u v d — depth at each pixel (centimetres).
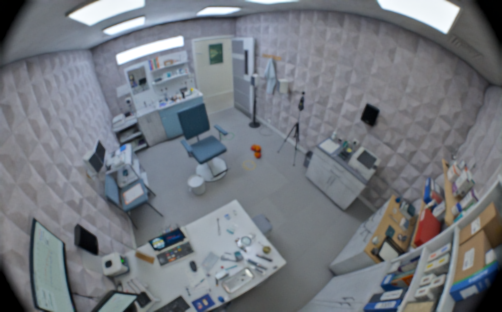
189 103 310.9
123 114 273.8
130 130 295.1
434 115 85.2
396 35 84.3
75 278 33.7
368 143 178.6
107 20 72.2
